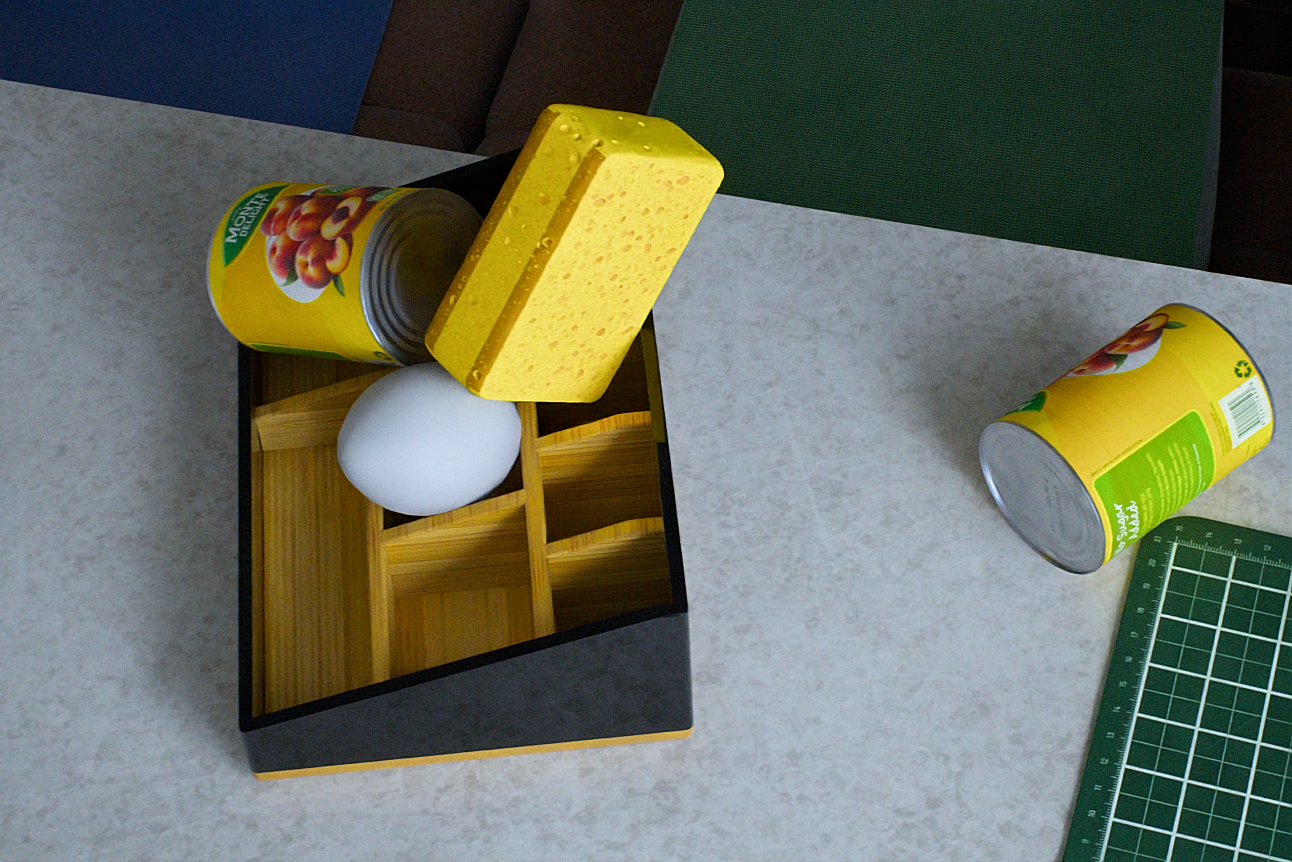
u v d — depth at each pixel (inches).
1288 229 78.17
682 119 75.16
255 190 47.78
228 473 48.84
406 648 45.85
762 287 51.26
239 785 44.96
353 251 44.98
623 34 83.28
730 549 47.65
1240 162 79.66
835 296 51.10
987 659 46.19
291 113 81.34
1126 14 77.35
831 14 77.54
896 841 44.12
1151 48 76.51
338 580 46.71
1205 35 76.79
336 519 47.49
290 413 47.67
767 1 77.91
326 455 48.34
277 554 47.06
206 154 53.57
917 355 50.21
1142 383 45.97
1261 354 50.09
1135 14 77.34
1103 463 45.21
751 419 49.38
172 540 47.97
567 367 44.93
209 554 47.77
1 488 48.72
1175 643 46.21
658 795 44.71
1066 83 75.74
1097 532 45.42
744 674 46.09
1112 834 44.03
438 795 44.78
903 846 44.07
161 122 54.11
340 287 45.13
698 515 48.11
